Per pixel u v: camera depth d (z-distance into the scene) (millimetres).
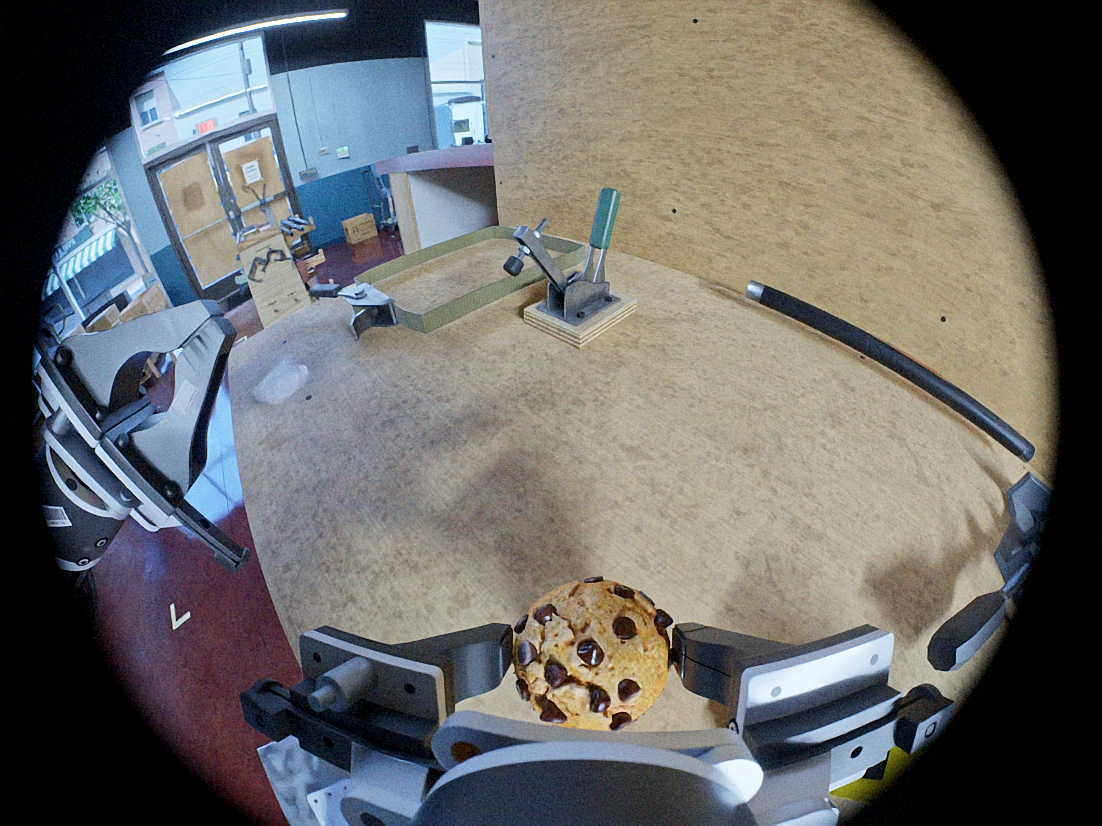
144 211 1881
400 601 160
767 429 244
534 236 255
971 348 206
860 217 258
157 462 79
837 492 193
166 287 2541
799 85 217
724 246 415
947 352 236
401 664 59
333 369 321
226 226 2927
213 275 3079
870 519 172
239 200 2895
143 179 1679
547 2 318
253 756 439
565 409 268
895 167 194
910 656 97
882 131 182
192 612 731
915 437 221
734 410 261
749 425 248
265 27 1685
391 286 474
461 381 297
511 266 255
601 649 99
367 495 211
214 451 1349
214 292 3180
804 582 152
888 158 195
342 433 254
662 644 102
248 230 1428
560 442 244
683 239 455
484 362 317
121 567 745
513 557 181
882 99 159
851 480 199
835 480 201
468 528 195
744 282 422
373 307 396
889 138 180
